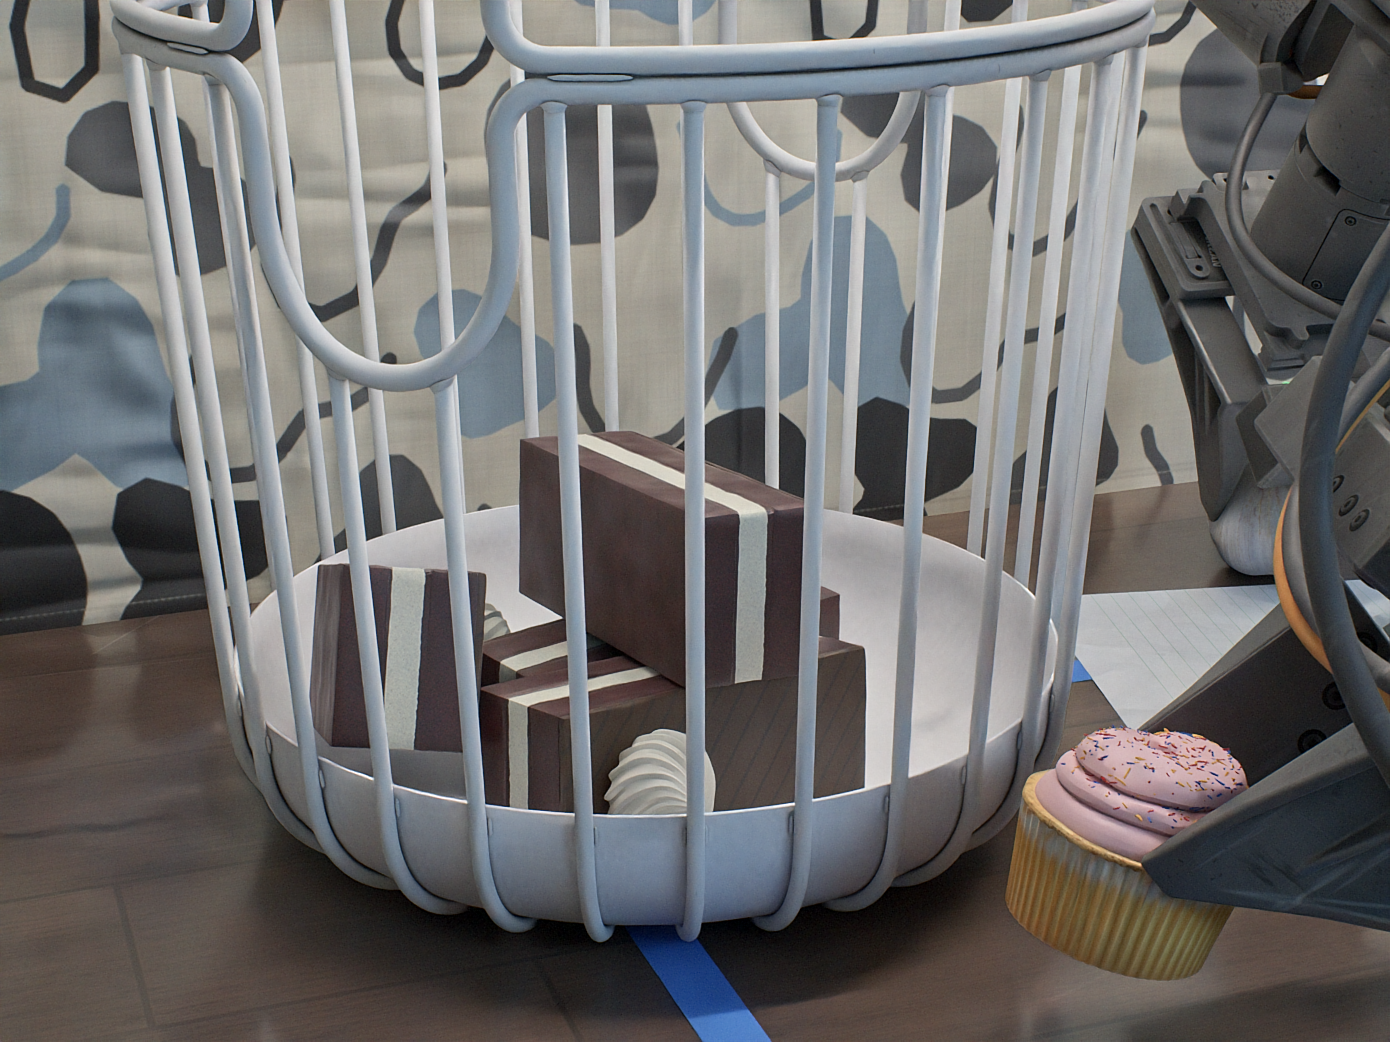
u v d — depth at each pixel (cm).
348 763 76.7
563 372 57.0
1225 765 58.7
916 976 65.3
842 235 95.7
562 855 63.2
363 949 66.9
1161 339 102.6
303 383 79.5
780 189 94.1
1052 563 66.1
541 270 91.8
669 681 67.7
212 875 71.1
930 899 69.5
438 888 65.9
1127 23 61.6
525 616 86.3
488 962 66.2
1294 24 83.0
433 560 84.9
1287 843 56.1
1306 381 61.6
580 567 59.2
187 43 58.7
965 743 77.5
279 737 67.6
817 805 63.5
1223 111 100.0
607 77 54.0
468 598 60.4
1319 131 83.5
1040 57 58.0
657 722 66.4
